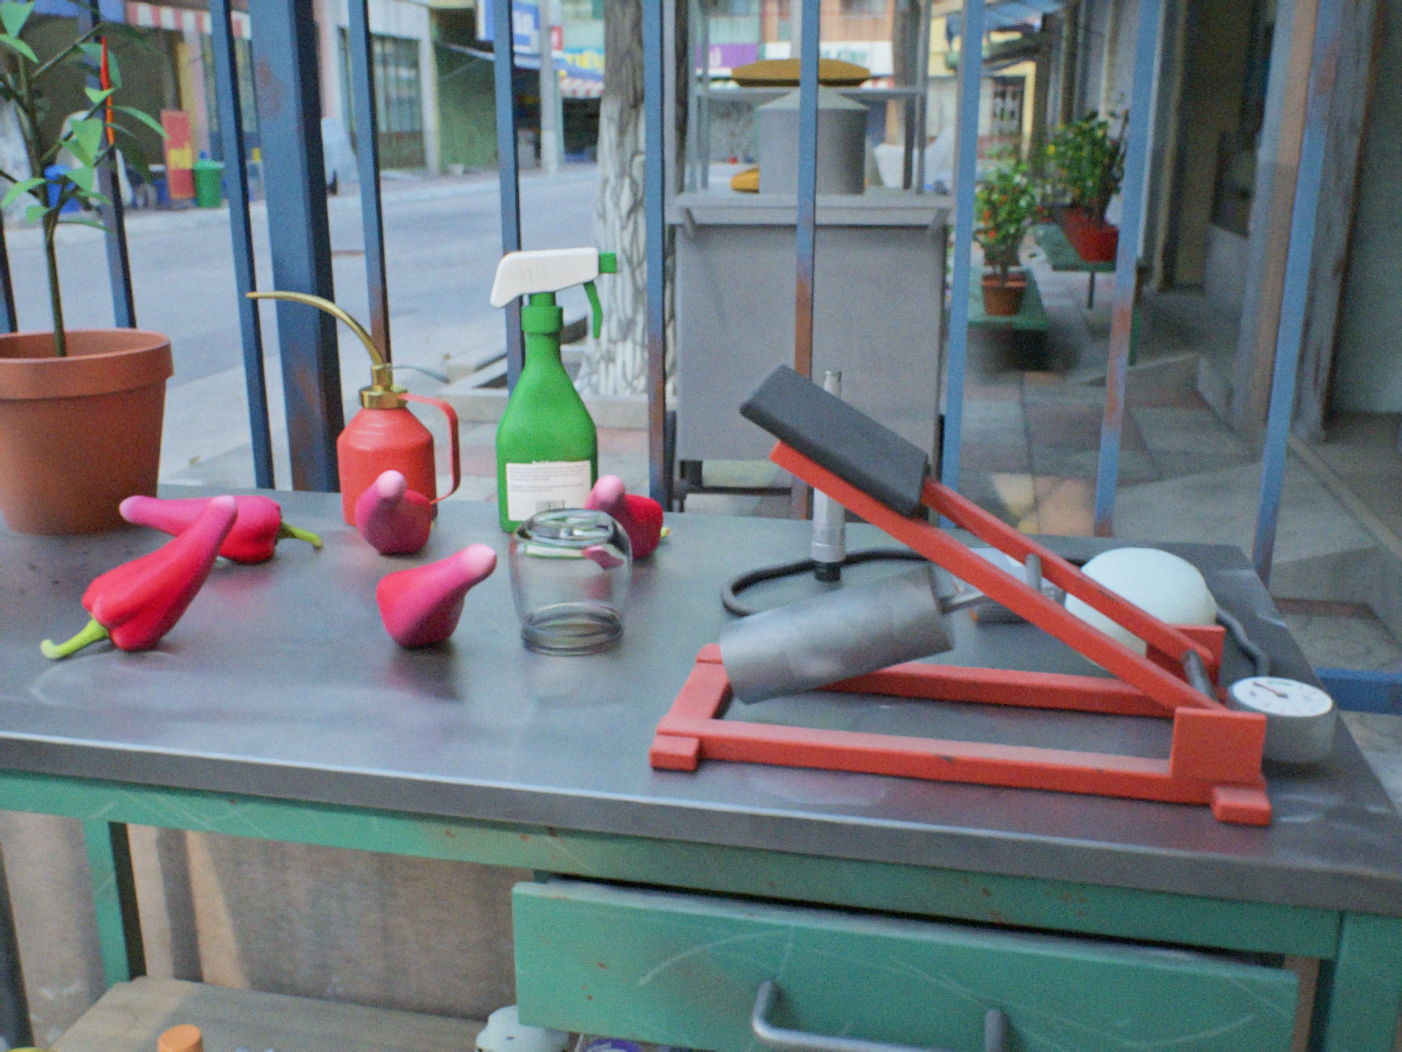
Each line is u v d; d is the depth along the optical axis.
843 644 0.696
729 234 2.941
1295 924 0.610
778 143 2.931
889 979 0.645
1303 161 1.062
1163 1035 0.624
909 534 0.644
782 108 2.890
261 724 0.732
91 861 1.332
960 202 1.122
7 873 1.472
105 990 1.491
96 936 1.472
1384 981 0.606
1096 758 0.658
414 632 0.813
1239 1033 0.616
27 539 1.062
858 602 0.698
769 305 2.979
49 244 1.053
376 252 1.239
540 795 0.663
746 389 3.036
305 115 1.211
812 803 0.647
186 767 0.702
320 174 1.244
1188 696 0.638
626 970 0.674
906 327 2.974
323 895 1.393
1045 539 1.065
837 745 0.674
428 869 1.357
